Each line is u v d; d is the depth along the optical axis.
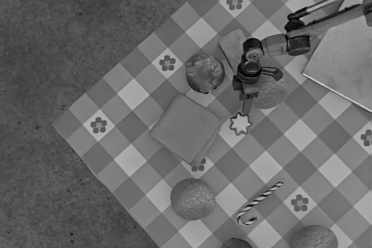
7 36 2.475
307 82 1.601
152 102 1.621
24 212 2.357
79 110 1.631
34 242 2.336
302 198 1.555
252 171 1.574
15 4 2.494
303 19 1.628
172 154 1.595
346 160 1.562
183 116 1.588
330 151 1.568
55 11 2.477
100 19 2.459
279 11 1.636
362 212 1.539
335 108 1.585
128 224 2.322
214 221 1.561
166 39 1.645
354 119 1.577
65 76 2.431
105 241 2.318
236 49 1.593
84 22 2.461
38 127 2.406
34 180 2.374
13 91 2.436
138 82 1.632
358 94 1.570
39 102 2.422
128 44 2.434
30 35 2.469
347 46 1.592
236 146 1.587
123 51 2.431
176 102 1.587
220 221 1.560
